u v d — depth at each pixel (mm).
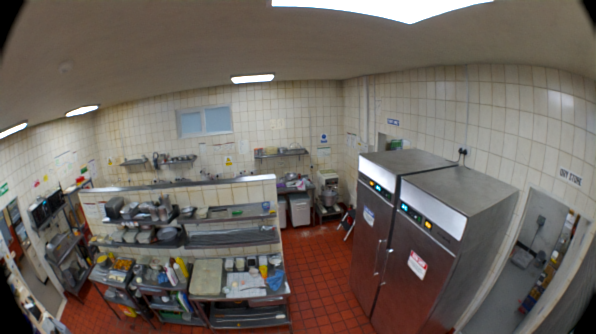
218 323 1870
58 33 229
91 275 1425
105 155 3691
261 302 1761
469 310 1400
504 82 1135
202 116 4152
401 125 2762
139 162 3749
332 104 4609
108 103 2874
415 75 2308
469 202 1047
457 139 1816
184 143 4137
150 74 1615
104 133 3574
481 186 1228
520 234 2537
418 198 1376
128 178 3937
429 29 868
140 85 2063
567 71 400
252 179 2138
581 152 391
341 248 3755
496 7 387
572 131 486
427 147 2295
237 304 2204
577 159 443
